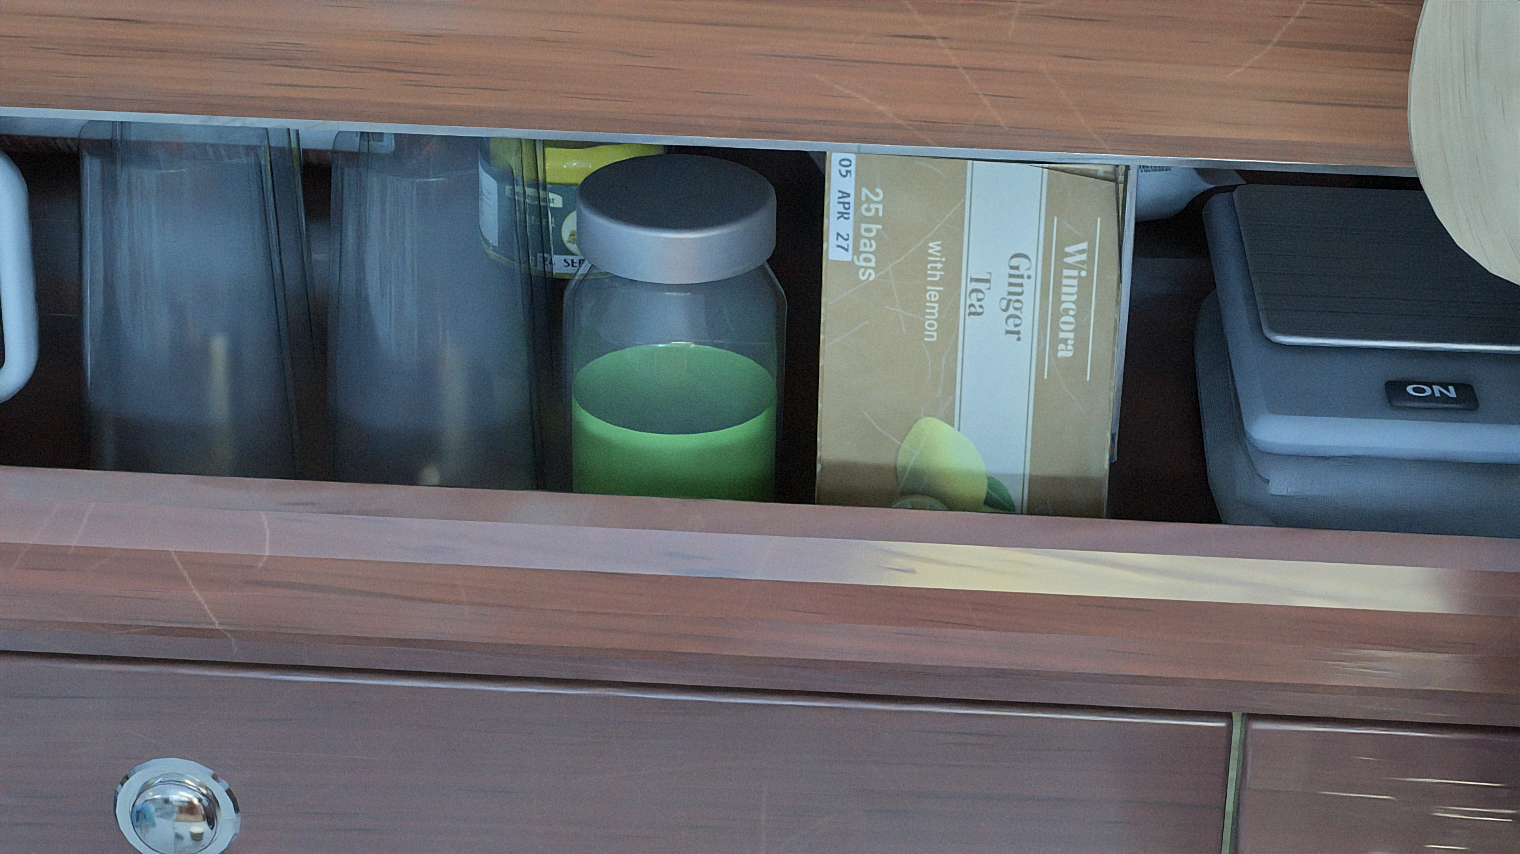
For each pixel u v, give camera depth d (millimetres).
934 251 908
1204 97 845
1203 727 922
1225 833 957
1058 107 849
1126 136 853
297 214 1163
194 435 1024
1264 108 845
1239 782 932
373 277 1121
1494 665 902
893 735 929
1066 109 849
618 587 908
